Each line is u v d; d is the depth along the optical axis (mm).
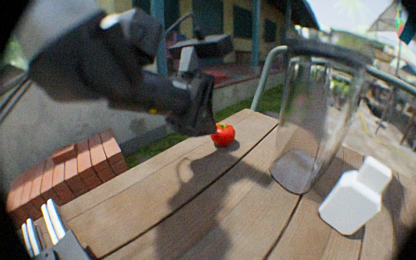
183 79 217
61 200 537
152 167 277
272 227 171
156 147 1495
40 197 409
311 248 131
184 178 257
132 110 159
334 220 143
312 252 125
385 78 229
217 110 2255
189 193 228
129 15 117
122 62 100
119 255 124
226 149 329
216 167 282
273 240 154
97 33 70
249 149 330
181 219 186
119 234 151
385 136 1550
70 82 61
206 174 266
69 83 61
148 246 145
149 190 228
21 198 313
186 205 209
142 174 259
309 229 156
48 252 58
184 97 195
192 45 193
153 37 150
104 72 83
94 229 146
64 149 686
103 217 168
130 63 102
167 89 173
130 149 1378
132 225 168
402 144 1278
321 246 128
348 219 123
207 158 304
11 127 397
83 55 63
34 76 52
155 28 149
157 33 154
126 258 123
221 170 275
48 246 83
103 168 749
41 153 667
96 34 70
